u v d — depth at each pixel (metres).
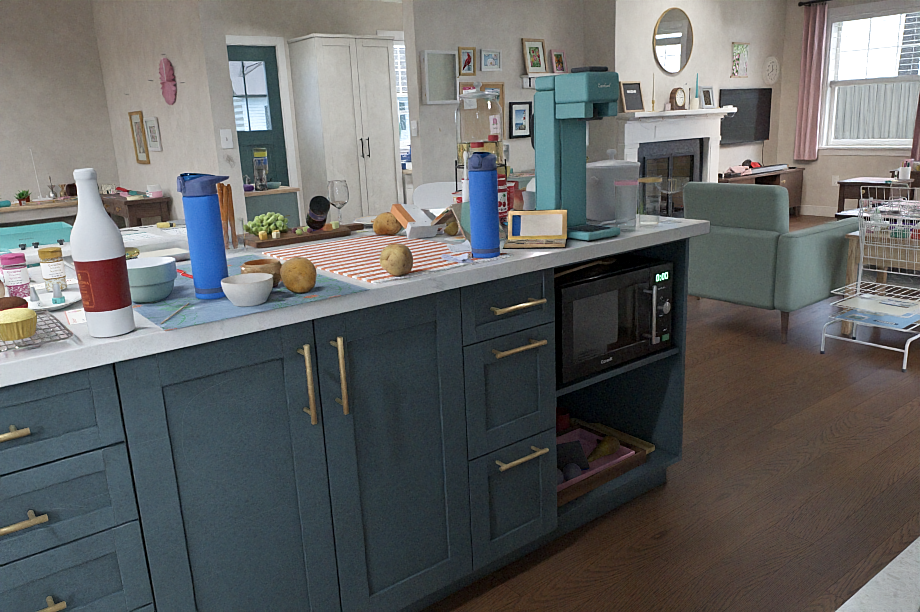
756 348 3.832
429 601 1.917
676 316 2.320
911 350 3.691
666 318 2.268
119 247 1.225
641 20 6.167
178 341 1.283
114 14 5.590
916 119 7.176
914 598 0.498
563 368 2.013
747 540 2.142
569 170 2.018
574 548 2.142
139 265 1.530
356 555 1.643
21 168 5.992
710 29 6.761
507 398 1.863
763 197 3.802
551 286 1.880
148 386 1.294
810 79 7.922
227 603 1.473
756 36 7.843
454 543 1.825
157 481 1.334
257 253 2.008
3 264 1.544
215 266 1.468
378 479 1.654
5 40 5.778
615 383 2.587
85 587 1.295
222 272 1.482
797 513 2.271
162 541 1.359
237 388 1.407
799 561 2.032
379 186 7.447
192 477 1.382
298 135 7.384
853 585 1.921
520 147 6.054
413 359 1.656
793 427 2.876
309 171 7.338
